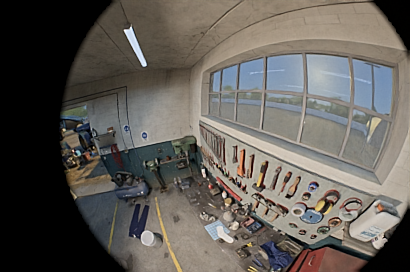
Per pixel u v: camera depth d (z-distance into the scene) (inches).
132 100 46.80
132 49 14.89
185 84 83.29
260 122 38.86
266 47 24.91
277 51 26.35
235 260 15.03
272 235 28.90
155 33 15.01
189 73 81.99
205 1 9.17
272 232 30.94
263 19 19.34
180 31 21.22
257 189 30.51
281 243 20.10
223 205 50.65
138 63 30.43
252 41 26.24
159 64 48.18
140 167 61.00
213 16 17.19
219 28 25.68
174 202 67.07
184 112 91.44
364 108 10.64
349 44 6.61
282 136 32.95
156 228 29.47
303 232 18.37
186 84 84.03
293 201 23.33
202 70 59.06
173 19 12.50
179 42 29.87
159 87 64.93
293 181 23.48
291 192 22.27
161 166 81.30
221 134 47.13
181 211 59.91
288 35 16.93
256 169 33.83
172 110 81.62
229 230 33.03
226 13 16.57
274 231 31.30
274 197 29.08
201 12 13.75
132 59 22.12
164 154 83.14
